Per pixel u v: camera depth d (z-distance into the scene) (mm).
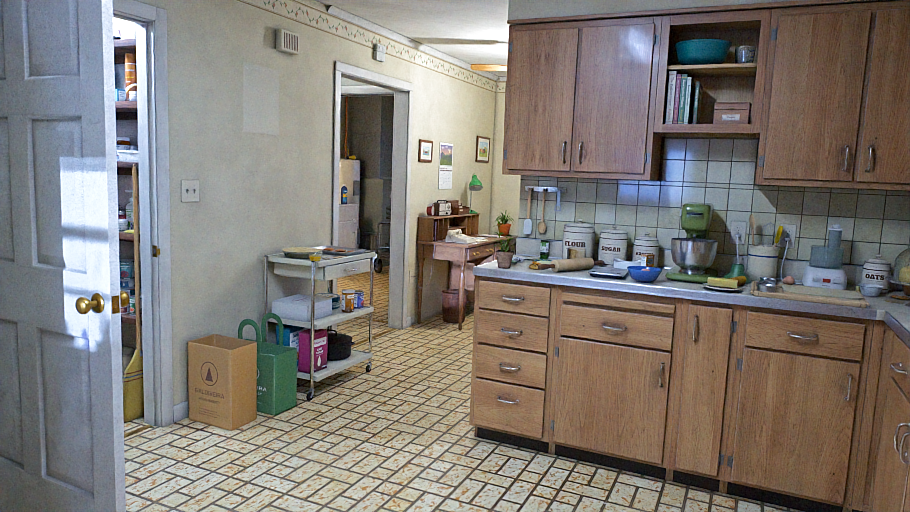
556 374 3036
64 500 2173
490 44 5275
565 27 3155
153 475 2791
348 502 2631
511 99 3291
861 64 2639
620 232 3258
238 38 3548
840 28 2658
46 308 2117
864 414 2512
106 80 1887
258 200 3804
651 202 3347
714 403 2731
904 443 2050
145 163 3145
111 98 1906
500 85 6996
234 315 3708
